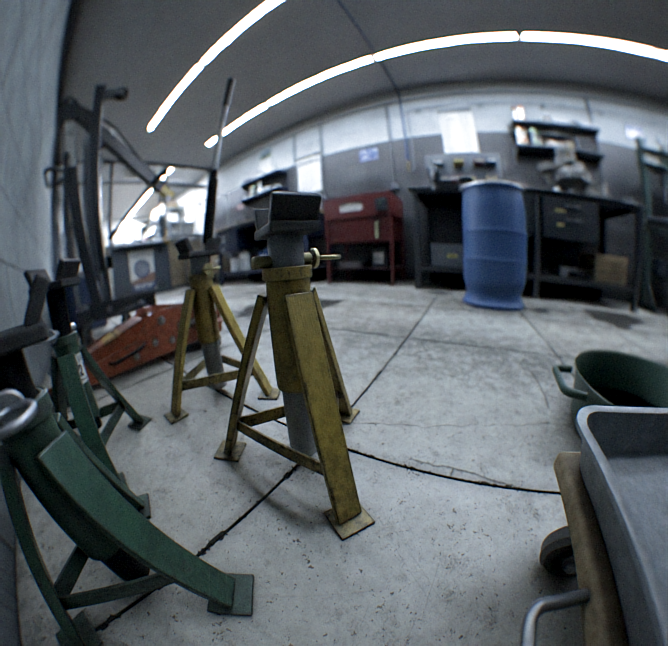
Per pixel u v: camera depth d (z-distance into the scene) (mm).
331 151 2925
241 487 296
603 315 939
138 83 1314
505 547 152
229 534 217
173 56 1169
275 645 96
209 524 226
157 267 3787
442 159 2131
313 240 3444
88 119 674
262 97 2264
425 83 1917
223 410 493
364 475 316
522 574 113
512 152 1719
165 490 266
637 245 796
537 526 156
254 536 219
